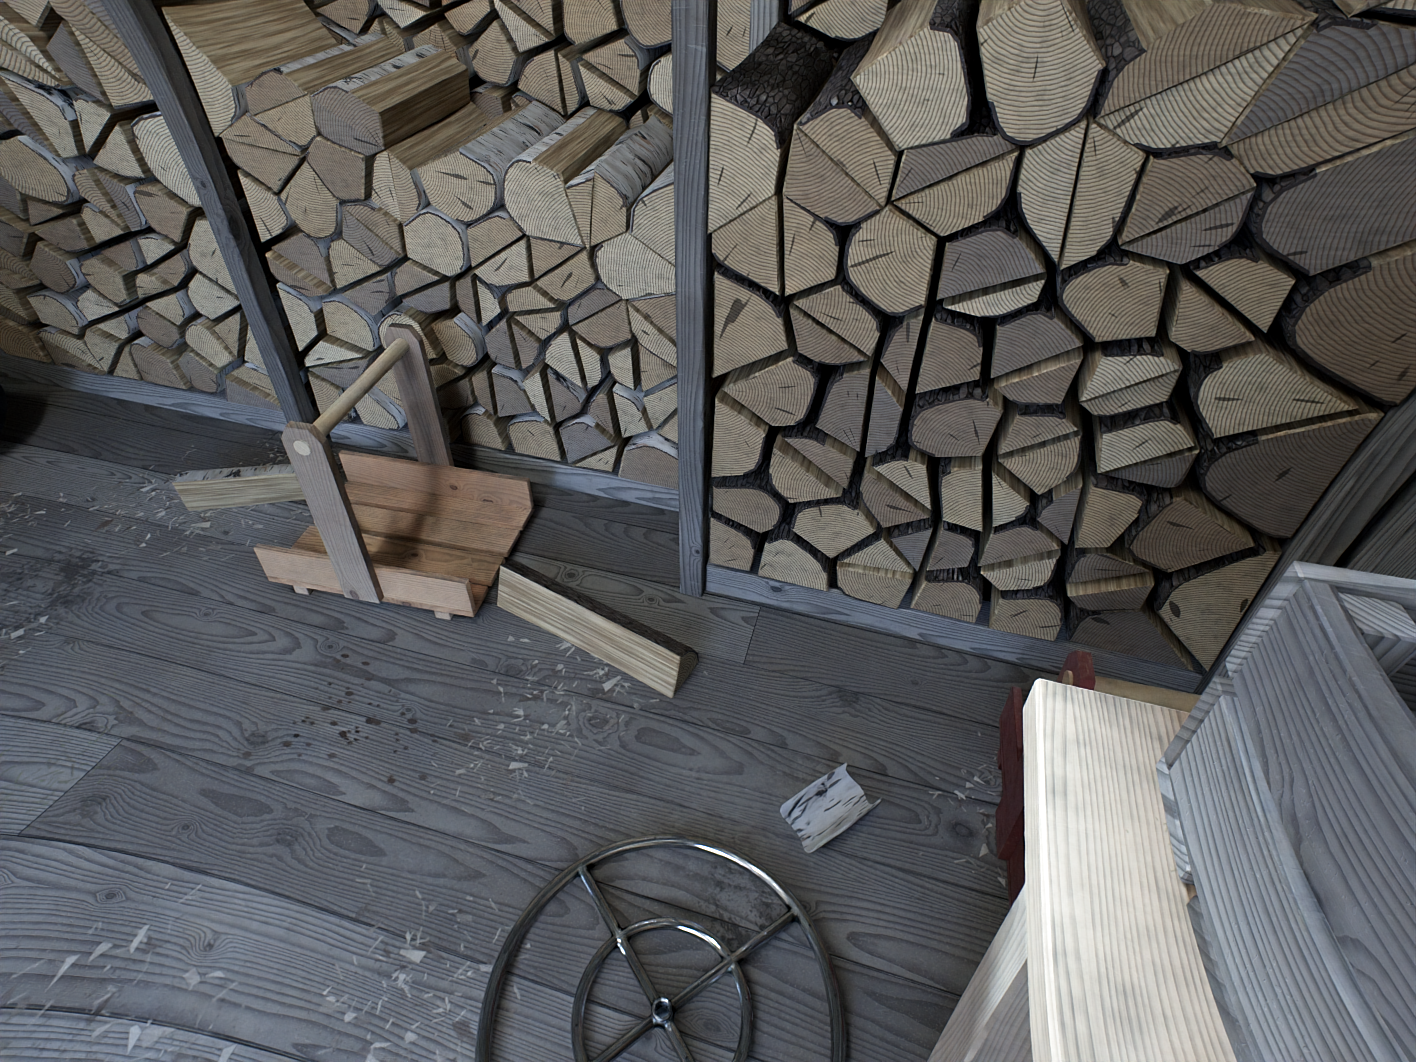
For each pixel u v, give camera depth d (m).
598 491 1.769
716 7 0.950
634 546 1.661
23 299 1.922
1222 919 0.386
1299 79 0.825
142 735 1.326
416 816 1.223
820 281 1.092
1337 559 1.125
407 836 1.199
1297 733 0.347
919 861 1.177
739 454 1.328
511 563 1.517
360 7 1.586
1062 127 0.900
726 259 1.114
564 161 1.353
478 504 1.703
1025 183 0.949
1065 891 0.421
